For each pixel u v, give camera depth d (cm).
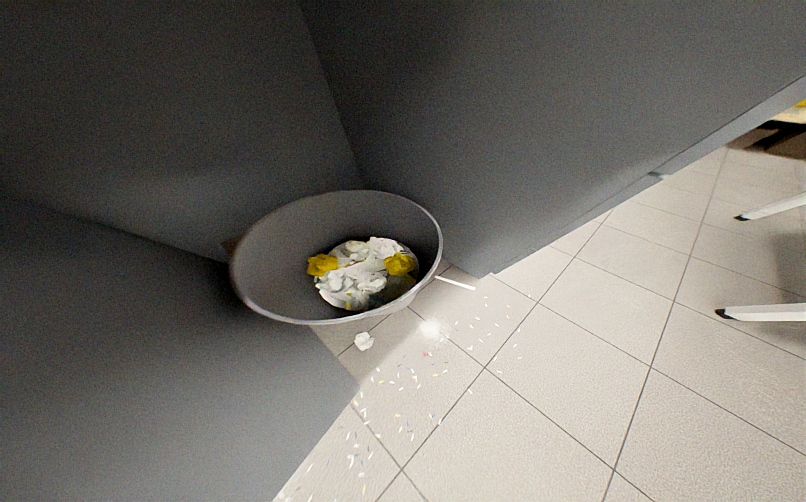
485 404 44.0
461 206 40.2
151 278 29.2
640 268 66.4
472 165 30.4
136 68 23.5
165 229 37.8
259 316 41.4
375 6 21.9
